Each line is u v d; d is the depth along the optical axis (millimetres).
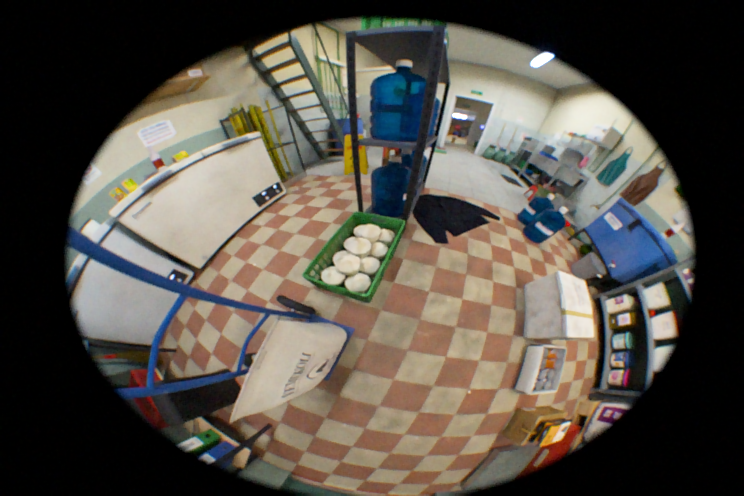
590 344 465
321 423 345
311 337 323
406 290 817
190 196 527
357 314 733
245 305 292
